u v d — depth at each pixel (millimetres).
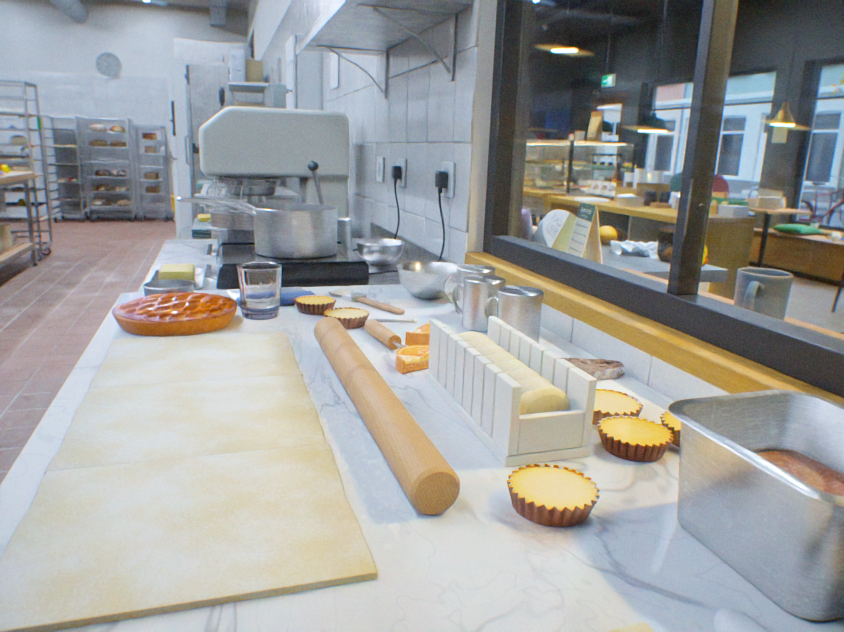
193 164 6555
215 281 1502
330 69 3032
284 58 5014
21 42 9210
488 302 1068
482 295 1064
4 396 3001
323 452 619
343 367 777
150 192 9729
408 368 867
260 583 428
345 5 1411
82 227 8986
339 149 2366
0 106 9334
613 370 870
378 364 900
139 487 542
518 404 601
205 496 532
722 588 449
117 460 587
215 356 887
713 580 457
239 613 409
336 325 925
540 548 490
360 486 572
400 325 1104
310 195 2402
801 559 407
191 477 562
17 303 4711
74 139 9743
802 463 526
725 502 468
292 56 3255
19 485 549
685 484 510
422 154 1755
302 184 2479
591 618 416
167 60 9855
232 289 1425
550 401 628
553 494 532
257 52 8015
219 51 7021
